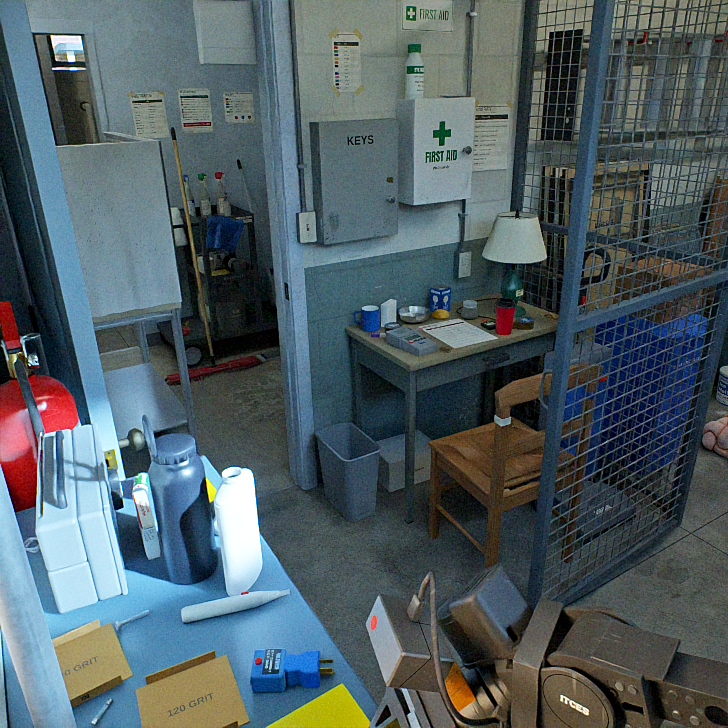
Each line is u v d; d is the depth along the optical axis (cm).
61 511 81.5
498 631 49.4
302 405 270.5
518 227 257.6
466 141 254.5
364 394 283.2
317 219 242.1
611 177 303.8
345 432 280.4
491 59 262.9
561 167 293.7
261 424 346.1
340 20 223.6
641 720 42.1
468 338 253.8
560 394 169.2
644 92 318.2
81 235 245.0
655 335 246.5
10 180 157.9
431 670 45.8
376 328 262.8
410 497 259.3
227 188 447.3
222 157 438.1
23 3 102.3
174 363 427.0
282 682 72.4
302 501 280.2
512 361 264.0
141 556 95.2
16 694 73.6
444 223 279.2
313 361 267.3
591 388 209.7
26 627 33.5
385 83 241.1
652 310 244.9
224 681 74.4
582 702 43.4
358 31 228.3
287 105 222.6
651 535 240.8
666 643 43.4
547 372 172.0
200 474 84.8
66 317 123.3
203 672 75.6
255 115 440.3
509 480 215.1
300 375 264.7
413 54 235.1
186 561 87.5
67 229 117.0
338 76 230.2
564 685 44.0
